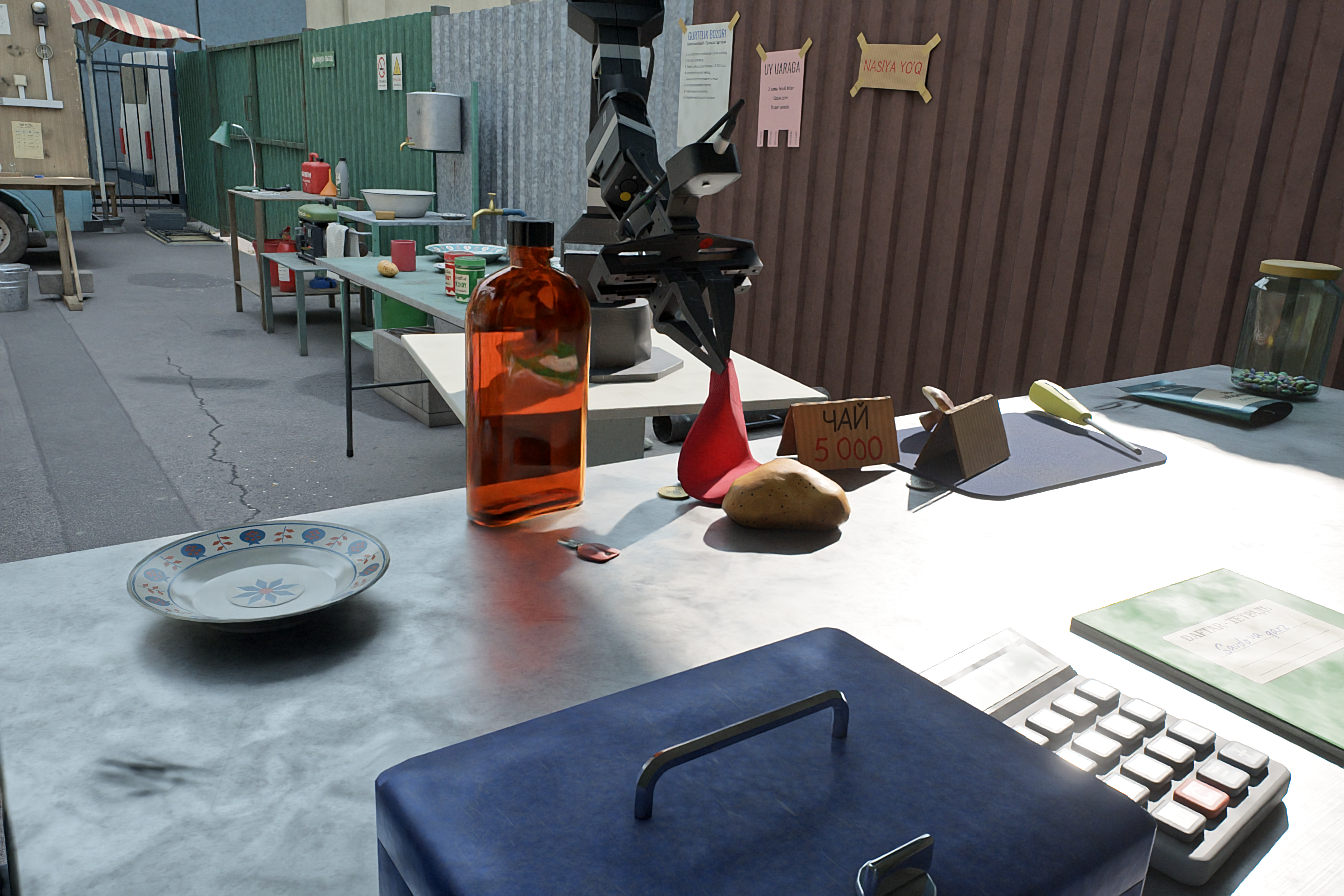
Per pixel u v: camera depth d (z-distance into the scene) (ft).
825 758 1.072
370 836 1.299
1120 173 7.755
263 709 1.563
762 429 7.676
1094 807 1.017
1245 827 1.355
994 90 8.639
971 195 8.967
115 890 1.185
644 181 2.889
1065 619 2.028
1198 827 1.313
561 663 1.748
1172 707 1.721
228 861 1.242
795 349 11.068
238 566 1.995
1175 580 2.250
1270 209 6.968
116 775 1.385
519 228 2.194
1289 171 6.786
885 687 1.221
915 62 9.180
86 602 1.865
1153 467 3.082
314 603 1.870
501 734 1.081
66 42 19.662
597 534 2.320
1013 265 8.707
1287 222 6.836
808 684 1.218
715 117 11.619
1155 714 1.575
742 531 2.388
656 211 2.730
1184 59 7.312
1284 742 1.635
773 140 10.870
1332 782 1.535
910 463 2.947
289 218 27.092
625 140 2.897
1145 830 1.001
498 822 0.944
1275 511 2.747
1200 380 4.385
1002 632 1.779
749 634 1.890
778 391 3.919
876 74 9.572
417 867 0.923
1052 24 8.058
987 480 2.833
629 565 2.163
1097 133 7.866
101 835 1.273
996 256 8.798
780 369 11.368
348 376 12.028
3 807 1.321
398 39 18.960
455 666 1.719
